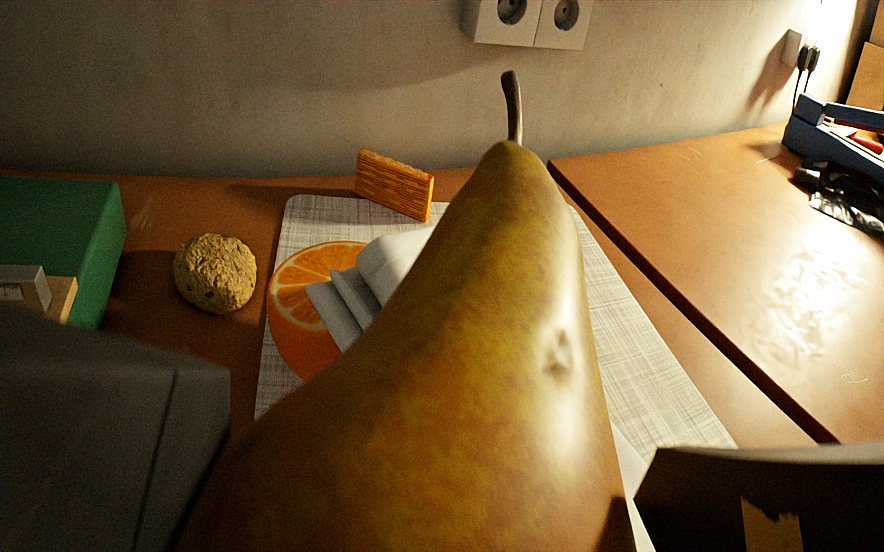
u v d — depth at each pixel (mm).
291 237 343
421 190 417
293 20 396
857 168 782
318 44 418
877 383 313
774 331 381
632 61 698
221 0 349
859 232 617
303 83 419
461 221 86
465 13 495
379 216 412
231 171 395
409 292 70
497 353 56
